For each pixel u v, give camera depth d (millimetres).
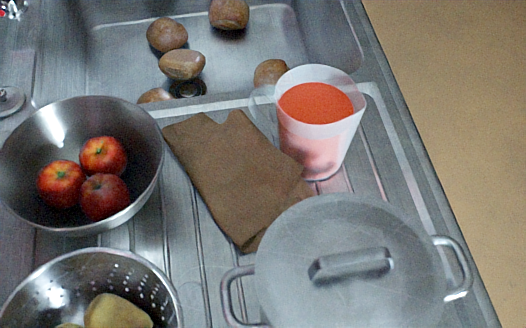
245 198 823
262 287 616
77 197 790
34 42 1031
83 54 1394
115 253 678
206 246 786
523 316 1593
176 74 1316
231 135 855
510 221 1777
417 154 865
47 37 1101
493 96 2091
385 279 613
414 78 2153
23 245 791
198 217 812
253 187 829
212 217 813
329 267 622
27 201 790
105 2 1434
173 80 1361
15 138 797
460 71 2171
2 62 1002
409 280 613
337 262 593
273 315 597
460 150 1946
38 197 812
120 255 678
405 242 642
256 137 844
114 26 1481
